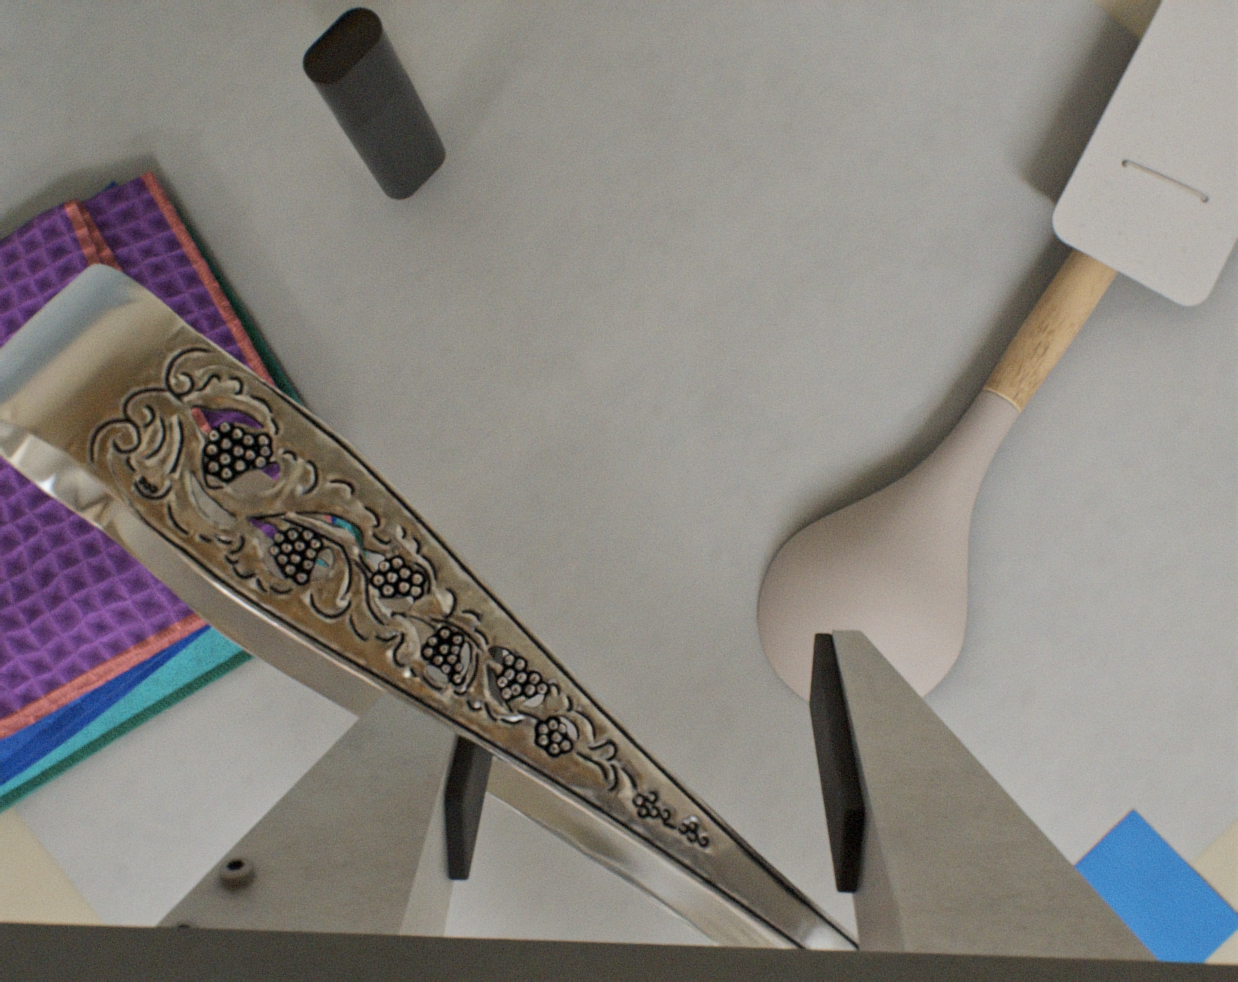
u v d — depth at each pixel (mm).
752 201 527
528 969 78
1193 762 479
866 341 514
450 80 546
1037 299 512
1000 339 510
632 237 529
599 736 137
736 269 523
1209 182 495
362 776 132
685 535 507
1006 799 129
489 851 493
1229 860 473
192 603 170
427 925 125
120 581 494
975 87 528
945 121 527
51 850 506
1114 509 496
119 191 536
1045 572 494
